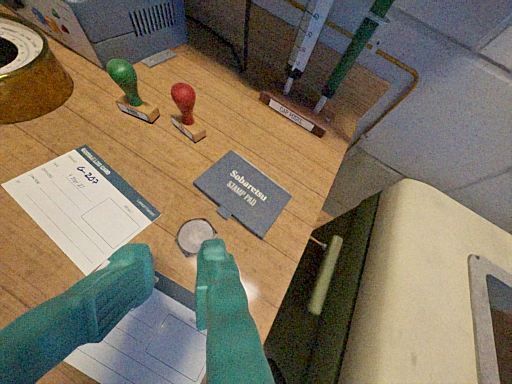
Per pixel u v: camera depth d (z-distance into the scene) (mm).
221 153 236
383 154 390
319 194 244
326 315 242
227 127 259
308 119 280
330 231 400
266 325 163
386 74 290
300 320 300
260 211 198
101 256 156
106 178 187
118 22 226
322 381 188
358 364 165
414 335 163
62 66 218
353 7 255
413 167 377
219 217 198
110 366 129
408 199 247
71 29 218
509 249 243
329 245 317
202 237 162
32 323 58
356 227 303
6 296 134
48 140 192
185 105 191
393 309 175
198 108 263
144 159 208
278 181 238
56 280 144
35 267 145
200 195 204
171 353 140
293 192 235
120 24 229
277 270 187
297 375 233
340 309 226
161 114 242
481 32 217
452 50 238
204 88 285
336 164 277
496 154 292
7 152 178
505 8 198
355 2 251
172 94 183
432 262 204
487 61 230
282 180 240
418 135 330
